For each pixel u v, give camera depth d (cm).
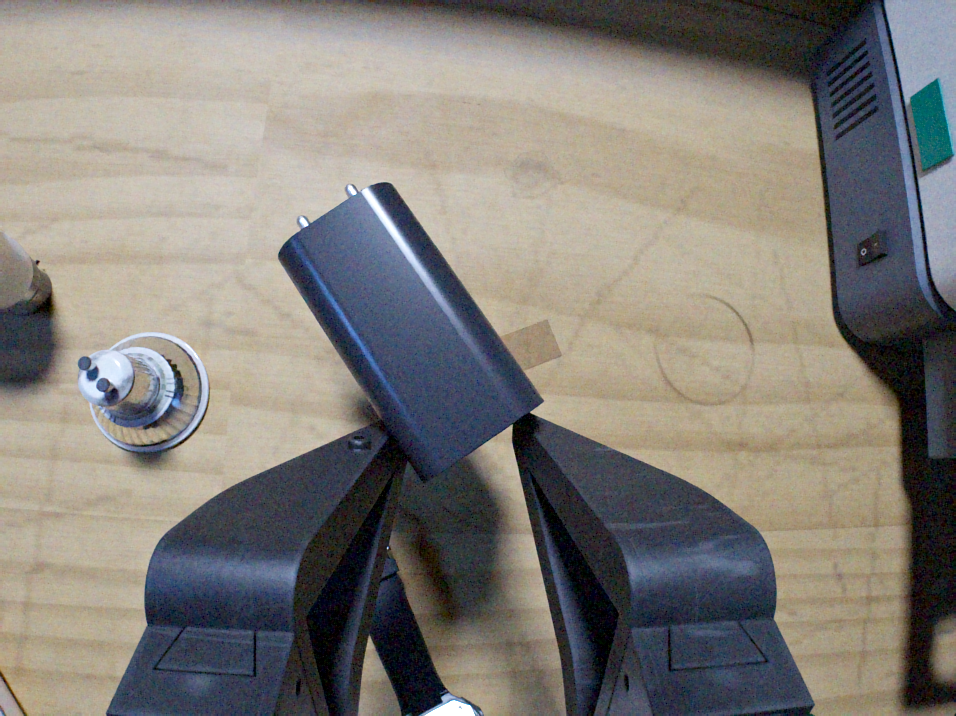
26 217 23.7
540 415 25.9
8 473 21.8
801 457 27.6
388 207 11.8
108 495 22.3
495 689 23.4
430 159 27.2
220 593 6.7
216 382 23.9
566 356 26.5
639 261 28.0
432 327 11.4
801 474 27.5
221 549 7.0
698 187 29.4
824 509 27.4
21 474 21.9
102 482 22.4
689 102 30.3
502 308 26.5
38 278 21.9
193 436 23.3
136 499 22.5
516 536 24.7
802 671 25.7
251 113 26.2
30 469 22.0
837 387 28.7
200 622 6.8
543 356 26.3
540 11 29.8
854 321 28.0
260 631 6.8
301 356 24.6
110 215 24.3
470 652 23.6
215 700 6.0
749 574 6.9
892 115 25.4
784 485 27.2
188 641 6.6
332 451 10.8
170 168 25.1
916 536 28.0
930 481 28.8
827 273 29.9
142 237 24.4
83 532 21.9
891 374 29.5
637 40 30.5
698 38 31.3
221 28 26.7
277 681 6.2
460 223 26.9
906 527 28.0
